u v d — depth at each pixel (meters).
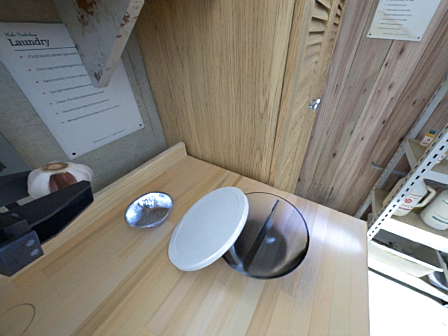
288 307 0.307
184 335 0.274
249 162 0.548
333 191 1.424
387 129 1.037
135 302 0.302
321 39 0.544
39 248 0.146
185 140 0.628
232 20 0.361
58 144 0.412
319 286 0.334
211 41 0.402
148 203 0.440
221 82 0.445
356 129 1.110
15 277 0.323
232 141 0.533
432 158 0.716
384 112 1.000
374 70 0.923
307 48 0.446
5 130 0.338
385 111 0.996
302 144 1.003
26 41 0.324
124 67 0.485
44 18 0.339
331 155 1.271
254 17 0.341
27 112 0.355
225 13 0.360
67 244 0.372
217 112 0.501
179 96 0.532
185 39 0.427
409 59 0.847
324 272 0.354
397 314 1.049
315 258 0.375
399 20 0.791
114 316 0.287
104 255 0.359
